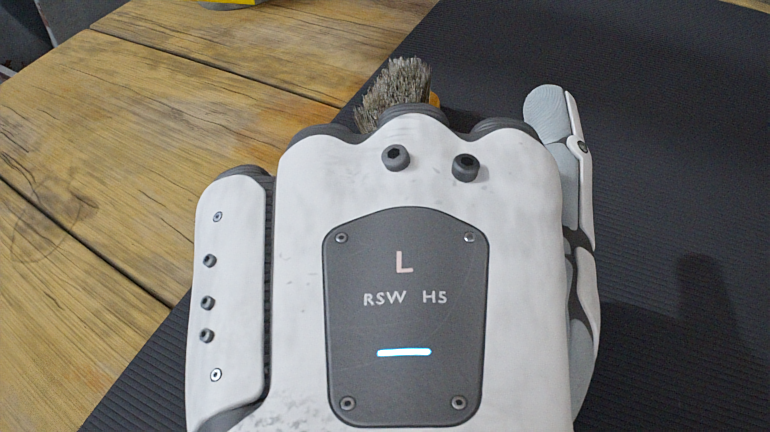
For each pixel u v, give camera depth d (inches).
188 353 3.80
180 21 16.65
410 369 3.28
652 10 14.84
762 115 11.33
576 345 3.81
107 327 8.96
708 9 14.85
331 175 4.37
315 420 3.13
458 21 14.82
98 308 9.25
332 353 3.40
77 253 10.19
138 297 9.37
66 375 8.34
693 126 11.19
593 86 12.37
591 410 7.27
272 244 4.10
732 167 10.26
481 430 3.03
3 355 8.65
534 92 6.51
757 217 9.33
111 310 9.21
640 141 10.96
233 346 3.56
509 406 3.14
